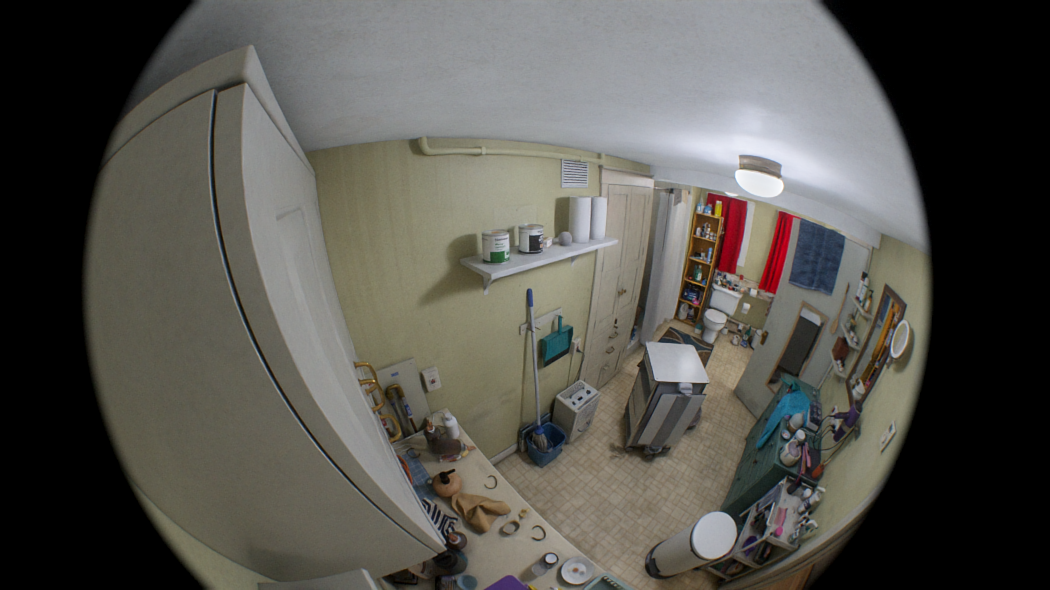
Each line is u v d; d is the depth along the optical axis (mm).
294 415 114
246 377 90
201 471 58
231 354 83
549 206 1300
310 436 125
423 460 988
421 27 154
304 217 323
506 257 1005
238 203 72
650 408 1561
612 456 1787
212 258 68
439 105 441
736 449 1483
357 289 853
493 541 655
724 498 1111
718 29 91
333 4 80
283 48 103
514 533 687
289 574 106
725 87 195
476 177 1004
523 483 1641
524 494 1552
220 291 74
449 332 1169
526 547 629
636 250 2062
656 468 1590
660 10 101
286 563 106
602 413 2237
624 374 2705
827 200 584
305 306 197
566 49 214
